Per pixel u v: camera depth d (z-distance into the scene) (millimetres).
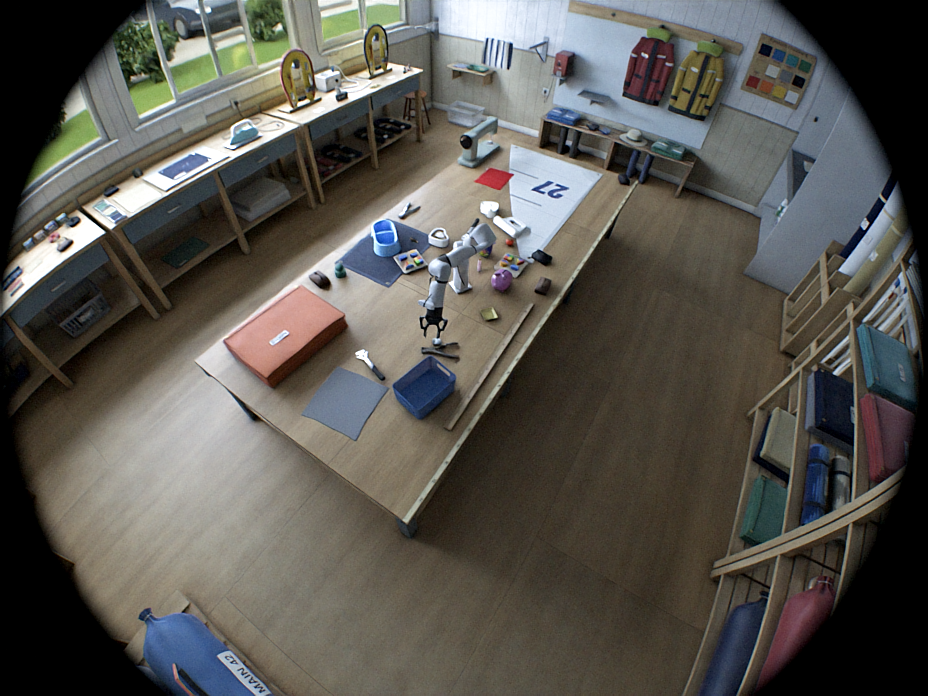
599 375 2911
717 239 4045
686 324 3260
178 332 3029
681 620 1925
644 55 3889
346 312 2389
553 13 4179
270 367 1997
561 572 2088
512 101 5179
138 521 2125
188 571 1987
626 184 3442
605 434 2616
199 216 3625
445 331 2321
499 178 3403
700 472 2457
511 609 1970
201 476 2331
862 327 1782
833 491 1685
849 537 1187
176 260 3232
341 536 2169
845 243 2976
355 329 2308
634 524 2254
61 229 2476
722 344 3137
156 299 3247
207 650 1495
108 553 1985
